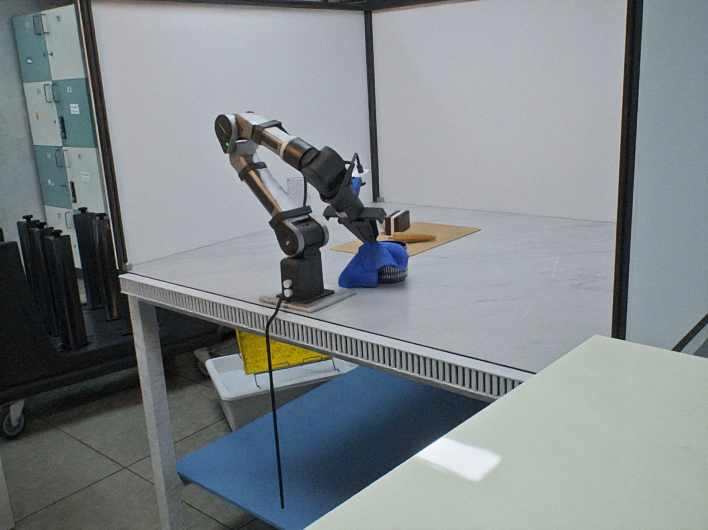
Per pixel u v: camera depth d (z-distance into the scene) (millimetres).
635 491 296
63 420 2845
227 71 1996
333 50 2314
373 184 2555
